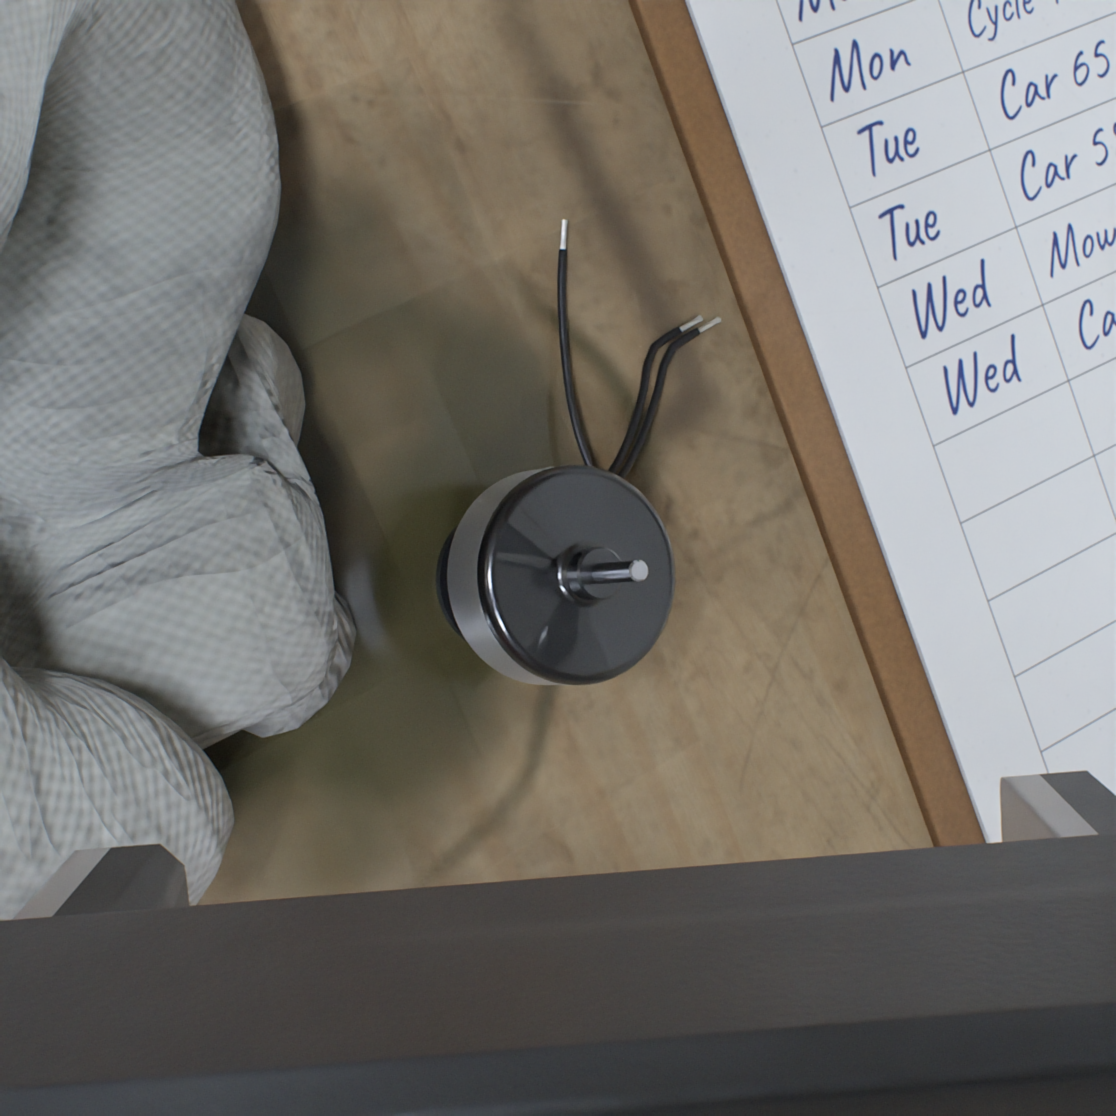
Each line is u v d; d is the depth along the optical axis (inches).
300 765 13.99
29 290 13.02
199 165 13.14
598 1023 4.29
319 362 14.15
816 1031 4.19
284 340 14.05
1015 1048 4.16
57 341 12.86
